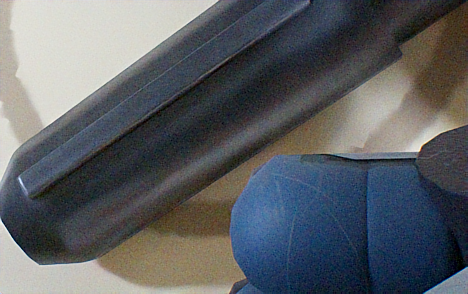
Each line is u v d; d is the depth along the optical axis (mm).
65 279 157
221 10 139
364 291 87
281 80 135
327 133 147
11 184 146
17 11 170
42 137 146
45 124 164
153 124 138
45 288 158
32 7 169
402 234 84
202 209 152
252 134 138
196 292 149
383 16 134
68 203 141
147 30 161
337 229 86
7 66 169
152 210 143
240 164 145
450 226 83
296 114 138
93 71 163
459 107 141
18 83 167
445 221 83
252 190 90
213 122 137
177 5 160
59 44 166
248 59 135
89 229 142
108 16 164
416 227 84
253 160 150
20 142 165
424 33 145
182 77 136
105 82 162
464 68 142
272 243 87
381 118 145
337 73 135
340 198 86
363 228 85
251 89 135
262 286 90
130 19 162
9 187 146
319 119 148
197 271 150
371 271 86
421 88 144
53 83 165
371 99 146
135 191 140
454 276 50
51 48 166
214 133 137
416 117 143
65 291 157
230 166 141
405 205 84
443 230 83
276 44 134
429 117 142
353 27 133
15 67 168
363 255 85
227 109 136
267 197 88
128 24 162
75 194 141
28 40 168
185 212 152
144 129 139
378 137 144
